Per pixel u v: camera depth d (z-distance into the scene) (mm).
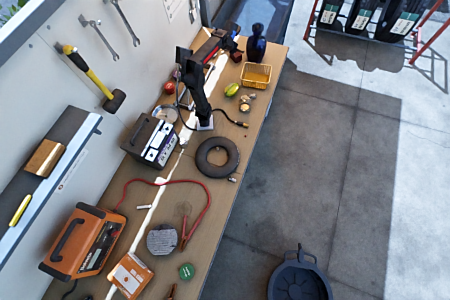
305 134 2231
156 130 1100
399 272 1725
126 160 1234
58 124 782
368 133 2204
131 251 1048
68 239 858
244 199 2005
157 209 1120
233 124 1293
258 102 1345
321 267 1764
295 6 2992
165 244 1020
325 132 2230
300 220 1912
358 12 2215
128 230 1086
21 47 622
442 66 2489
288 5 1828
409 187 1978
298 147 2179
